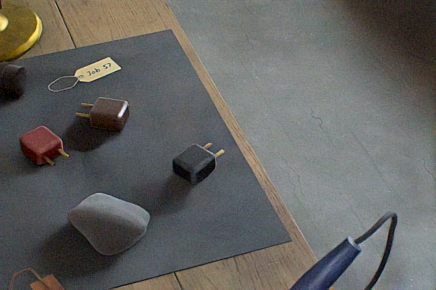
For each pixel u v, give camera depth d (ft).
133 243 3.615
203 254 3.622
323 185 8.269
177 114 4.204
